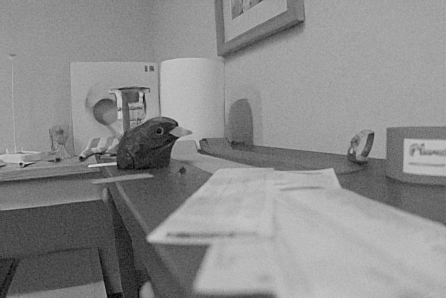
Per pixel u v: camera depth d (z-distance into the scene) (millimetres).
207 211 184
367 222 146
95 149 615
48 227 1297
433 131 213
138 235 182
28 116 1228
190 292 97
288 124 574
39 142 1259
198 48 944
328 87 472
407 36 337
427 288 81
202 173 324
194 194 228
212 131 600
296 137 556
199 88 577
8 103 1182
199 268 112
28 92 1219
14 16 1151
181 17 1069
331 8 444
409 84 344
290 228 144
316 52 487
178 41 1116
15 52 1174
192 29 979
